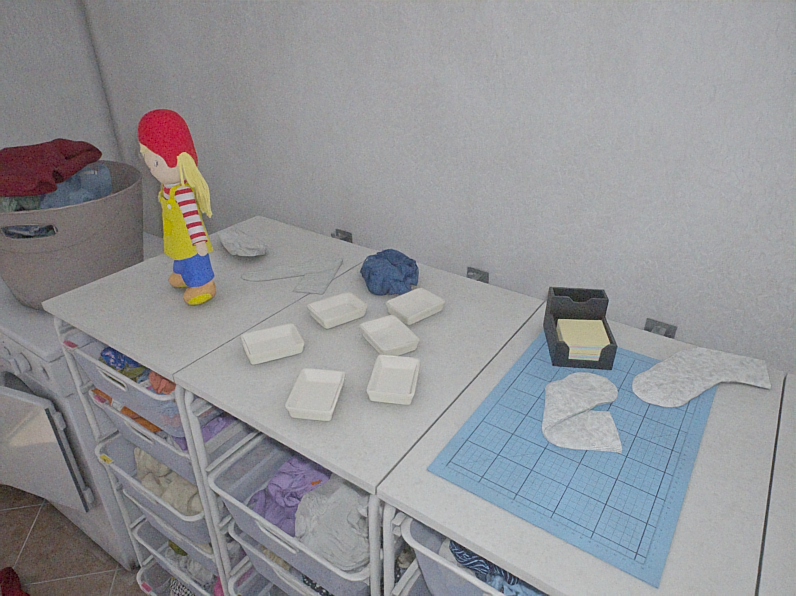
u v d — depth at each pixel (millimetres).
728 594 616
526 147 1182
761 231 1001
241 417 873
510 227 1283
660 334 1153
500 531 682
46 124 1855
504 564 653
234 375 947
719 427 843
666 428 836
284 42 1432
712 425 846
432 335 1056
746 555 657
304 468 1152
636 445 805
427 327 1080
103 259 1456
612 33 1004
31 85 1788
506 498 721
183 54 1666
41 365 1373
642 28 975
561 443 798
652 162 1055
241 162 1720
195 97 1716
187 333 1059
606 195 1129
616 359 986
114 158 2075
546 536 676
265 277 1253
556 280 1272
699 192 1031
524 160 1196
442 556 809
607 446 792
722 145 980
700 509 713
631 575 634
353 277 1260
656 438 817
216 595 1431
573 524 688
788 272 1004
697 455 793
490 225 1310
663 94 998
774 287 1027
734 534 681
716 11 909
